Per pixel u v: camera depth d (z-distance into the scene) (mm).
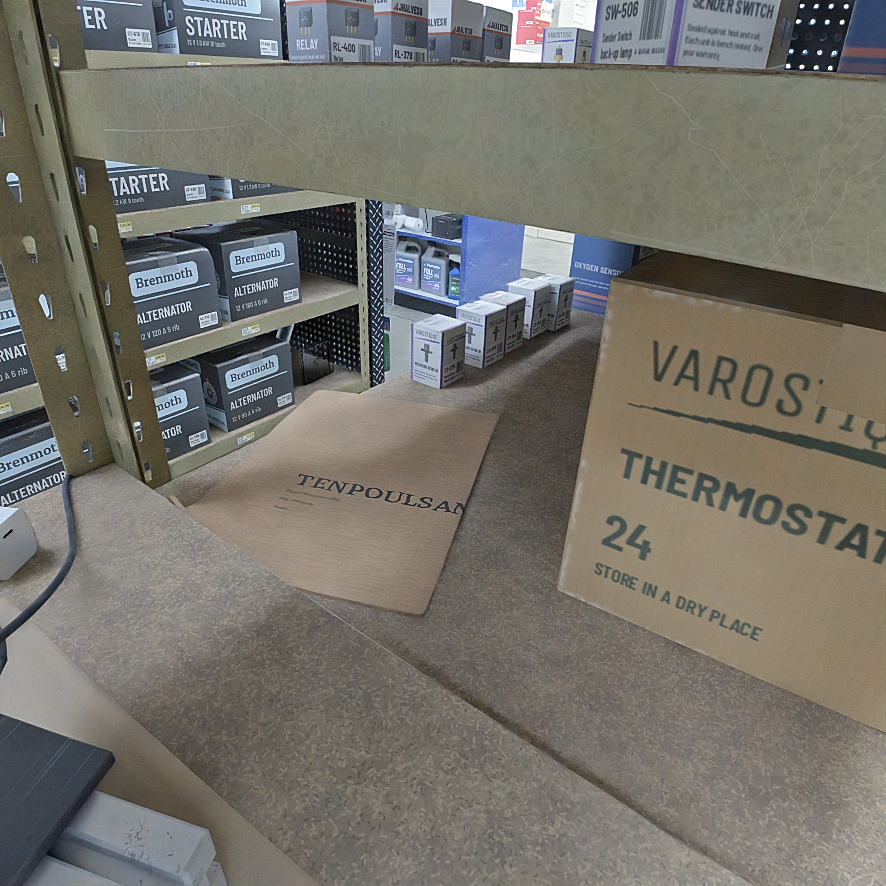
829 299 297
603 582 397
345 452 568
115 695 291
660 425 332
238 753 268
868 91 128
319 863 230
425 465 553
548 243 5530
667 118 155
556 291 864
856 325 261
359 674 309
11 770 208
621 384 334
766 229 151
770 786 302
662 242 168
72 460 447
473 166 195
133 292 1352
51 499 426
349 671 310
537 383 728
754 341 288
